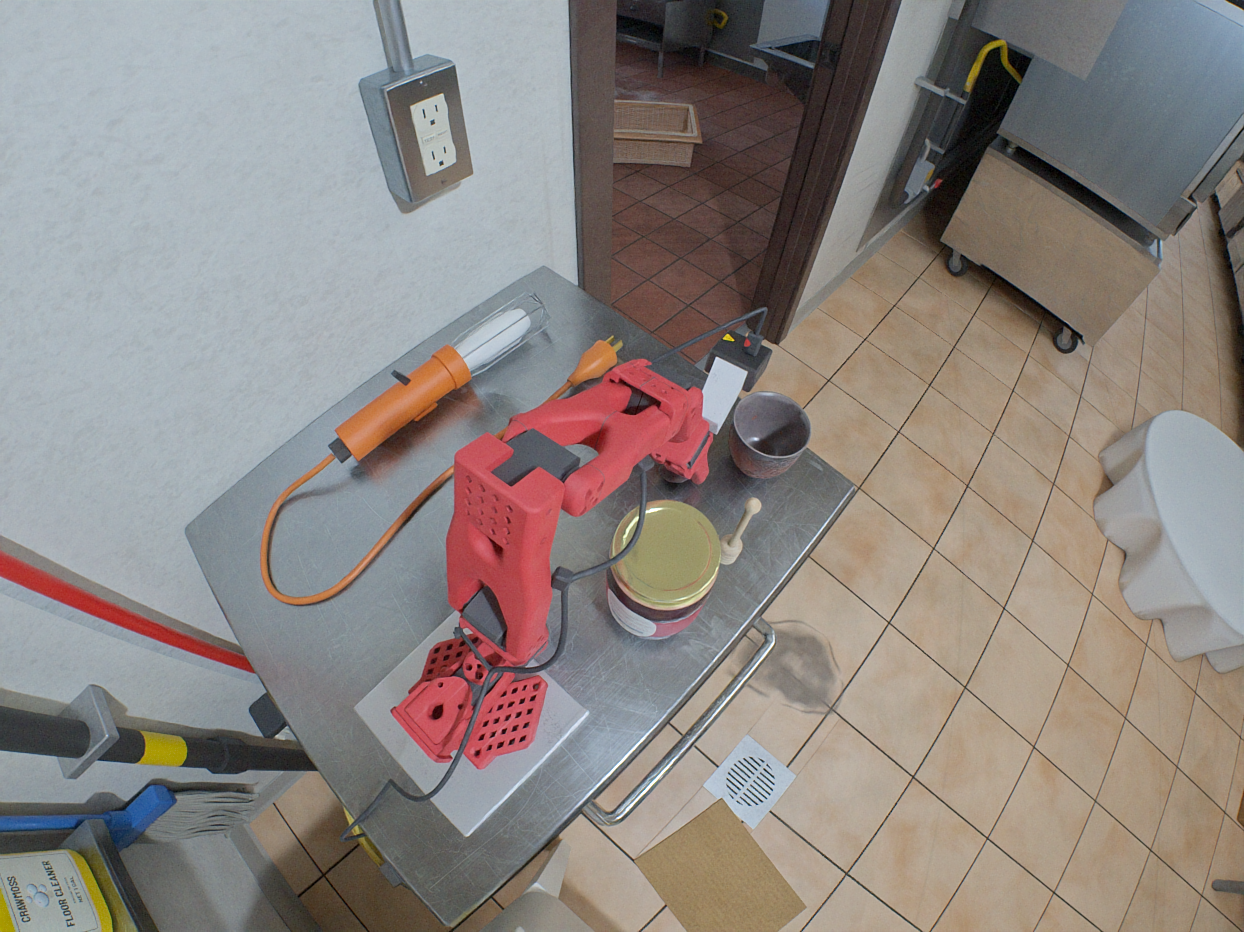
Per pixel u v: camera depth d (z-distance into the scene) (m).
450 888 0.331
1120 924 0.855
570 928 0.567
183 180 0.298
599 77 0.516
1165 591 1.211
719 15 3.038
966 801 1.090
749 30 2.988
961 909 0.945
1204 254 2.756
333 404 0.573
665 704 0.412
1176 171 1.136
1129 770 1.078
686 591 0.330
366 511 0.491
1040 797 1.073
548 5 0.420
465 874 0.337
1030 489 1.572
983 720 1.197
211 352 0.409
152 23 0.210
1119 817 1.012
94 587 0.418
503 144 0.514
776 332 1.795
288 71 0.304
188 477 0.461
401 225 0.491
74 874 0.391
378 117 0.368
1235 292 2.526
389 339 0.580
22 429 0.288
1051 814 1.045
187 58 0.243
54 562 0.365
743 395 1.724
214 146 0.300
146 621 0.456
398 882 0.782
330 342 0.516
